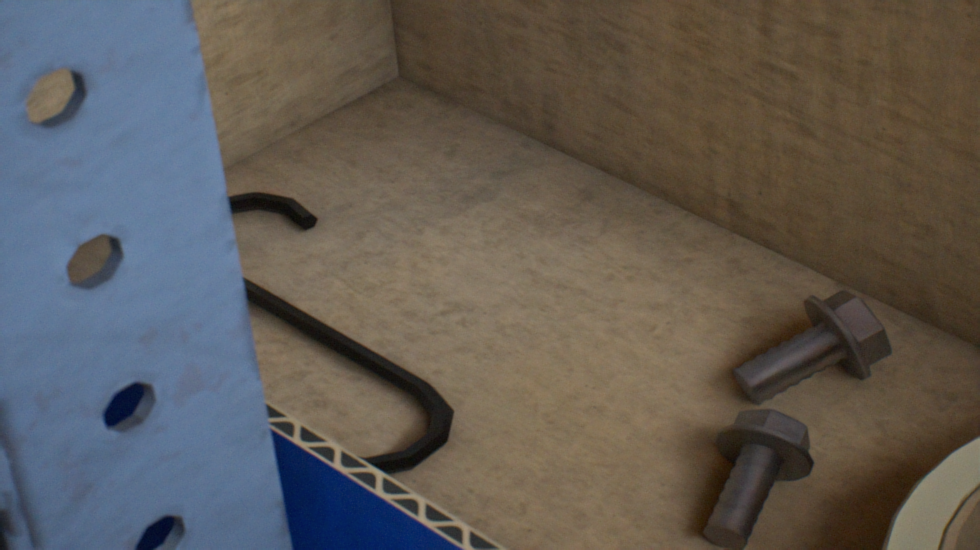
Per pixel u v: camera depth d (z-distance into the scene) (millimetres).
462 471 438
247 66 517
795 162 470
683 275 485
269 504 294
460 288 485
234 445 284
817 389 453
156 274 262
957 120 432
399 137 533
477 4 518
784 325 469
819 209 473
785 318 471
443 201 511
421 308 480
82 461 266
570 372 460
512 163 522
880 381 454
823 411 447
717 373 458
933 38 426
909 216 455
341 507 303
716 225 499
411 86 551
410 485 435
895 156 449
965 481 395
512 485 434
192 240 263
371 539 302
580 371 460
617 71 496
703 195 497
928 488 394
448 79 541
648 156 503
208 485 284
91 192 249
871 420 444
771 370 444
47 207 245
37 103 478
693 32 472
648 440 443
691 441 442
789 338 466
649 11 478
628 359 463
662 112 492
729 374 457
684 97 484
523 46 515
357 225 505
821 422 445
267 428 287
